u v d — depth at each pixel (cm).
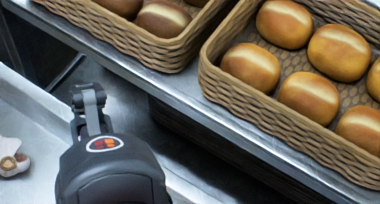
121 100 123.5
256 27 88.8
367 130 75.7
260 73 80.4
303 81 79.7
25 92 79.9
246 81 80.8
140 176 34.3
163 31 84.5
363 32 87.6
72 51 139.4
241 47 82.4
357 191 77.3
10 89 82.2
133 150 36.0
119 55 86.5
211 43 79.9
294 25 84.8
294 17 85.2
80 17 87.4
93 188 33.8
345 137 77.0
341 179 78.2
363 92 84.6
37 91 80.0
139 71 85.1
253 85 80.7
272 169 106.4
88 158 35.0
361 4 83.6
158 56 82.3
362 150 71.7
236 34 88.0
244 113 81.2
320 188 79.0
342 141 72.4
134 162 34.4
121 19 81.5
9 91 83.2
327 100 78.5
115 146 36.1
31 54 124.6
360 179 75.7
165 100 86.6
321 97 78.4
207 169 115.8
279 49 88.2
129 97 123.9
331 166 78.1
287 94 79.4
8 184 81.5
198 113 83.0
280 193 113.4
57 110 78.5
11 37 104.0
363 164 73.3
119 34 84.7
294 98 78.8
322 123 79.0
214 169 115.8
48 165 83.1
